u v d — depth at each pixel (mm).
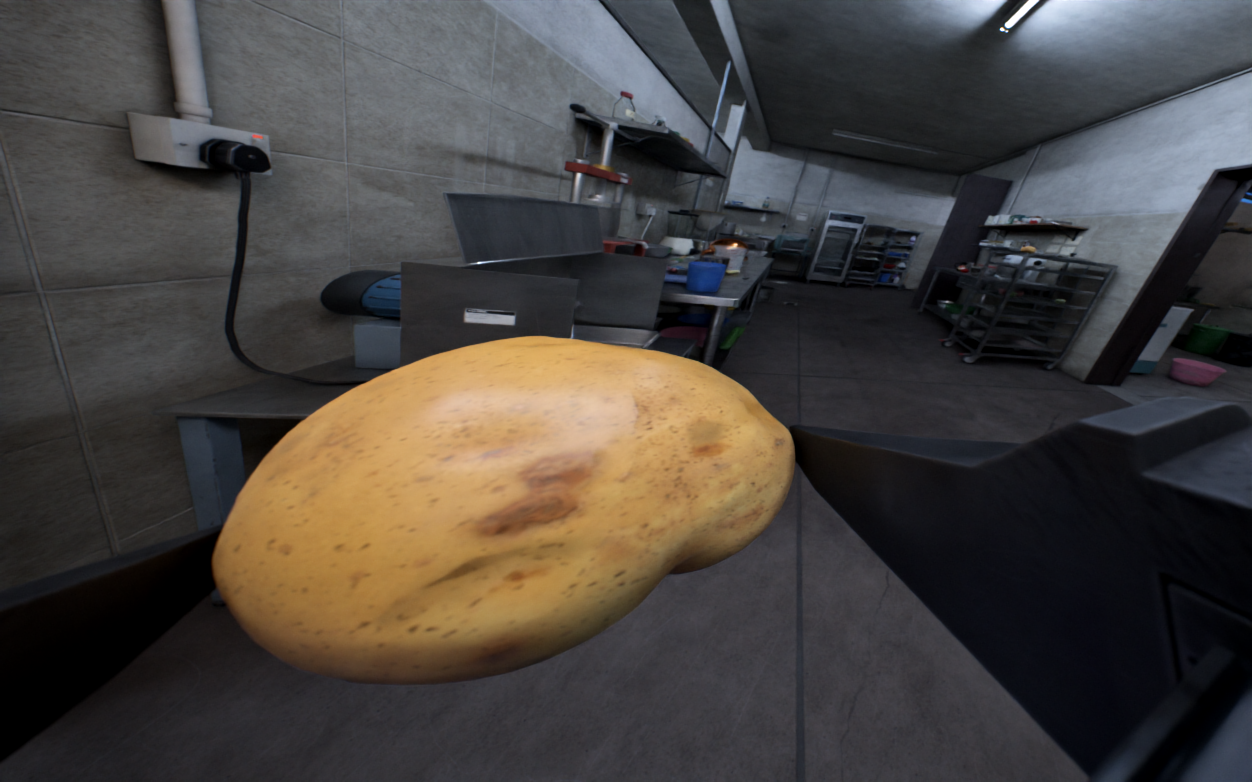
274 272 605
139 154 447
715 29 2085
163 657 539
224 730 479
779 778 501
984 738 571
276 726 488
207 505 553
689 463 61
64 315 436
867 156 5383
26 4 365
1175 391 2502
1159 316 2287
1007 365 2586
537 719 527
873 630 708
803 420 1460
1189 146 2240
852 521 72
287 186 587
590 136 1287
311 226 631
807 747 535
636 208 1829
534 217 665
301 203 609
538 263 787
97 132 421
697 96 3722
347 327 734
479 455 52
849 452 74
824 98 3313
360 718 505
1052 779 536
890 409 1659
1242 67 2021
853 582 801
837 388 1810
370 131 670
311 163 606
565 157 1204
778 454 77
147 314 493
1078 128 3220
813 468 83
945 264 4277
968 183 3993
